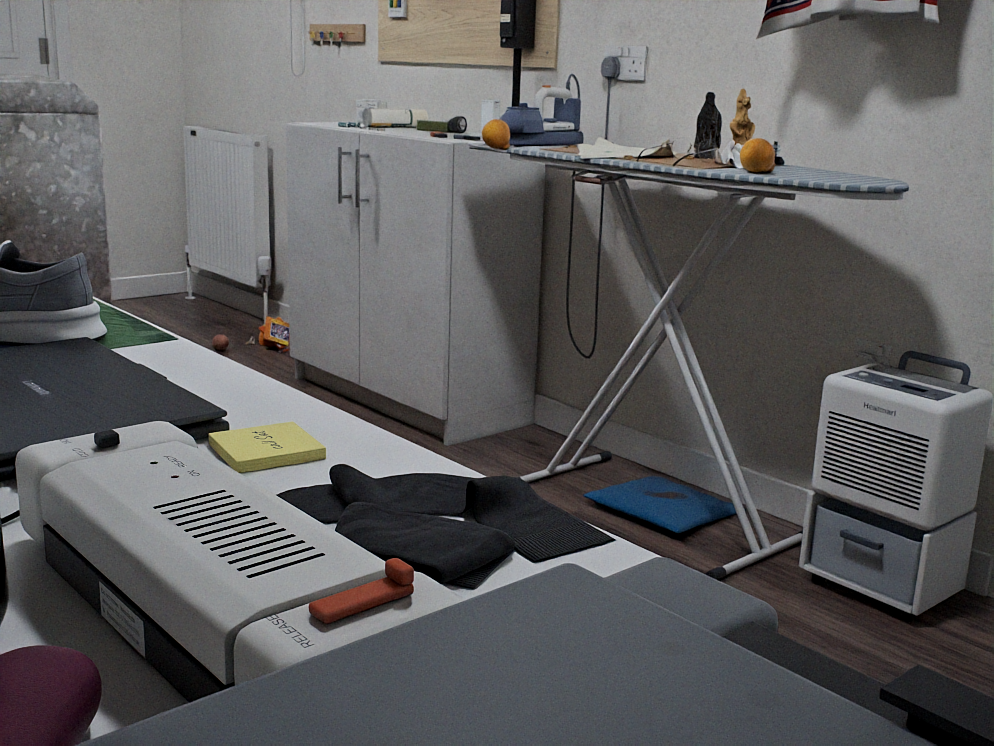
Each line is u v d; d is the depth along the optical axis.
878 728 0.342
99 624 0.636
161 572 0.566
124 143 4.712
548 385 3.320
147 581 0.573
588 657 0.378
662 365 2.961
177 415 0.930
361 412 3.427
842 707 0.353
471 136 3.018
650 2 2.802
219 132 4.447
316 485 0.847
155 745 0.322
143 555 0.583
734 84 2.647
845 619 2.235
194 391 1.077
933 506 2.138
